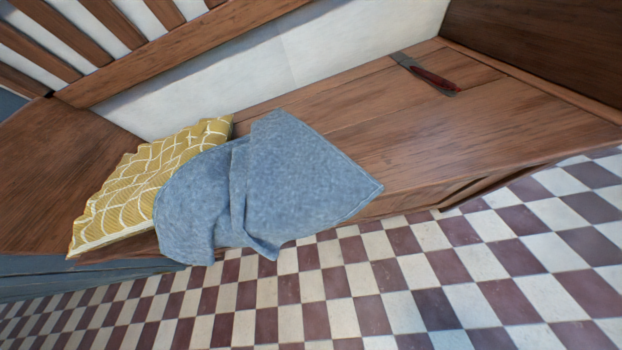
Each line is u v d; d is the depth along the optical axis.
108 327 0.686
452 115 0.245
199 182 0.240
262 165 0.274
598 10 0.177
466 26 0.314
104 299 0.771
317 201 0.227
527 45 0.238
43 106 0.343
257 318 0.543
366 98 0.330
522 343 0.364
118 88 0.366
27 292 0.485
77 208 0.351
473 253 0.471
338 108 0.340
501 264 0.443
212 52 0.351
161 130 0.506
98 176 0.396
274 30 0.334
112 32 0.288
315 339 0.471
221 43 0.323
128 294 0.747
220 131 0.343
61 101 0.369
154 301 0.688
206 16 0.286
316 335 0.475
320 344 0.462
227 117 0.381
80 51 0.304
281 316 0.526
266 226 0.229
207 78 0.395
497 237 0.475
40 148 0.325
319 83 0.425
